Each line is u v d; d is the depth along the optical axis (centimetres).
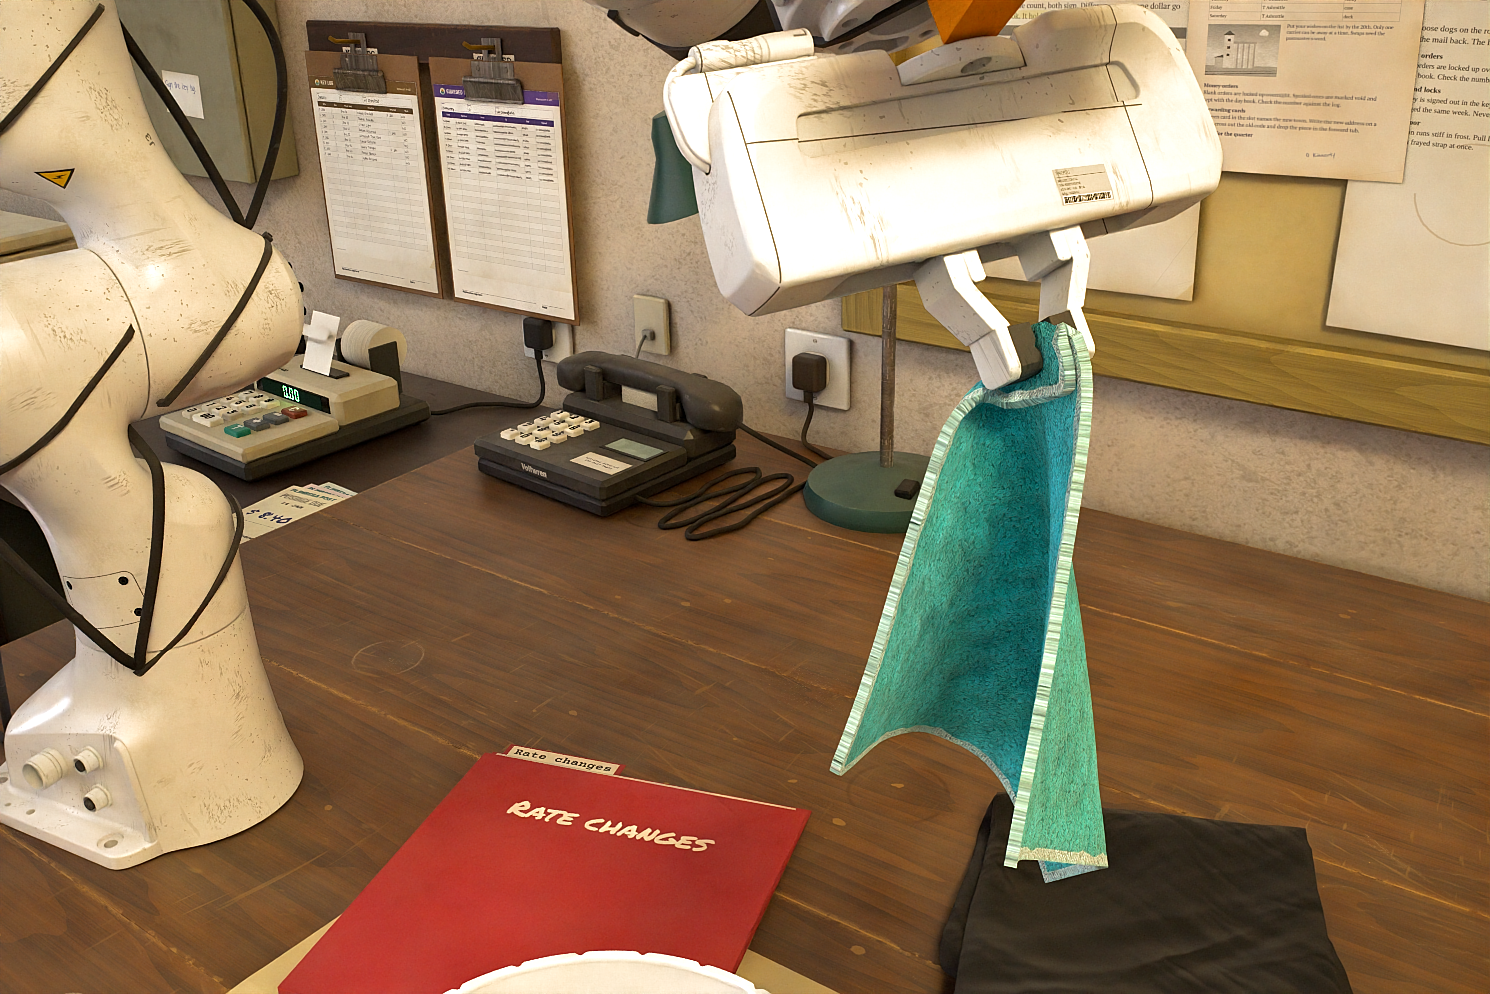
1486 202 108.1
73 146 76.2
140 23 195.4
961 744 61.3
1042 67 48.1
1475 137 107.1
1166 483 135.1
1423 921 81.0
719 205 44.0
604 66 159.3
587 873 85.9
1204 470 132.3
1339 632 113.2
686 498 140.7
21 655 114.7
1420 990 75.9
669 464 141.8
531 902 83.4
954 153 46.0
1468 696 103.6
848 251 43.6
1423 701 103.2
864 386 152.7
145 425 178.1
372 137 183.5
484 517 138.8
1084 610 117.8
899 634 51.3
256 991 77.7
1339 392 118.5
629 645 114.1
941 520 50.7
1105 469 138.6
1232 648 111.2
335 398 164.5
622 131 161.0
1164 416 132.9
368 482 158.4
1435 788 93.1
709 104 44.7
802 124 44.4
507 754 99.5
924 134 46.0
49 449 77.9
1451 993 75.6
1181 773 95.6
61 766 90.4
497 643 114.9
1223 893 81.8
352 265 195.1
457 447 168.1
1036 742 43.9
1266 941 77.6
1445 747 97.5
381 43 177.2
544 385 179.6
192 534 85.4
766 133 43.5
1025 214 46.5
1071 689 50.3
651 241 164.0
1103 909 81.4
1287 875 82.4
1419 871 85.2
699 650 113.1
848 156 44.5
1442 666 107.8
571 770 96.4
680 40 59.6
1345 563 127.1
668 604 120.7
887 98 45.6
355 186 188.9
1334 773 95.1
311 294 207.3
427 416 175.3
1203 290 125.0
